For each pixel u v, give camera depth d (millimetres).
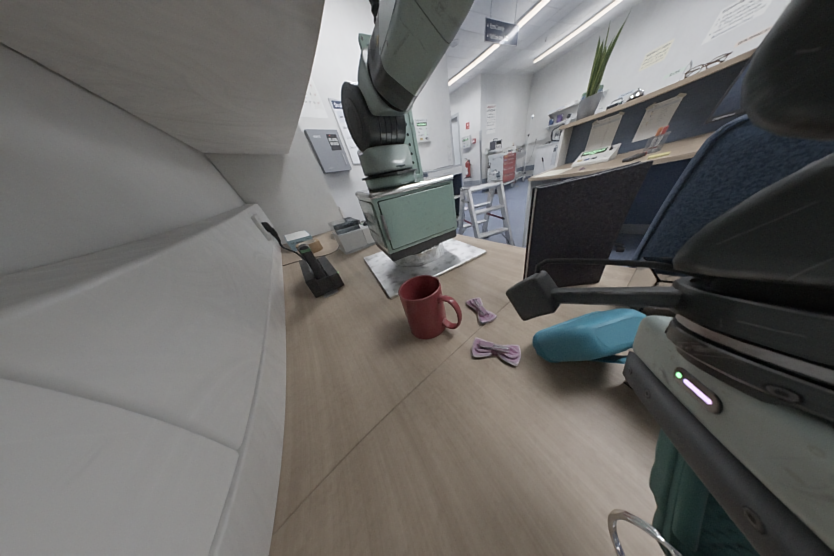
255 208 910
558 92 5628
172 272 194
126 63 377
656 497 128
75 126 357
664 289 90
